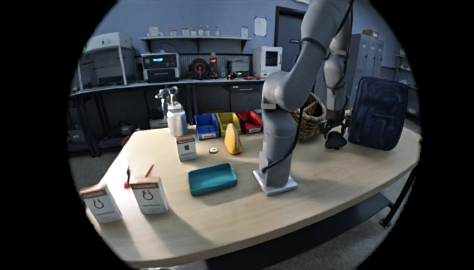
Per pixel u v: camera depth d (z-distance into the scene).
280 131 0.402
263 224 0.374
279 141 0.413
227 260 0.732
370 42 2.735
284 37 2.854
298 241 0.822
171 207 0.414
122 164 0.583
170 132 0.828
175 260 0.298
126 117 2.414
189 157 0.627
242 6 2.349
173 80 1.983
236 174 0.551
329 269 0.819
